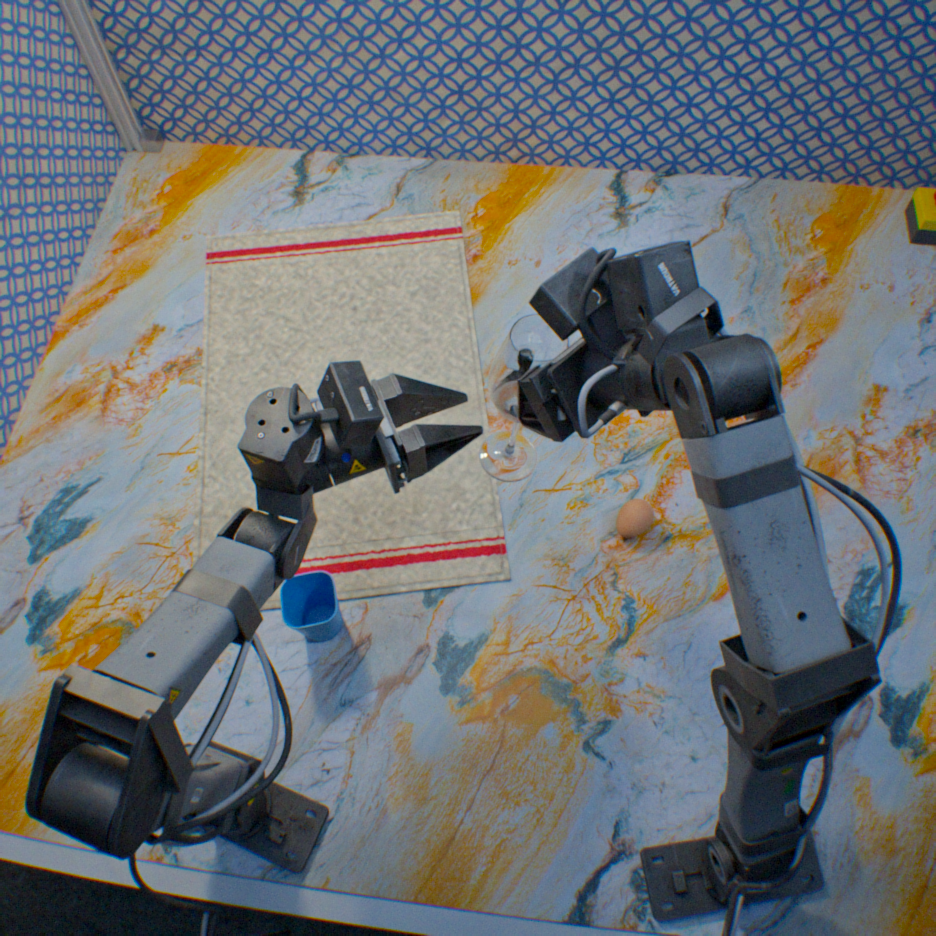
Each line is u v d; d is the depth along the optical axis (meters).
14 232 1.178
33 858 0.955
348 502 1.139
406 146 1.415
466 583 1.079
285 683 1.036
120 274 1.344
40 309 1.259
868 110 1.236
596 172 1.402
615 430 1.178
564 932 0.902
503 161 1.417
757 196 1.362
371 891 0.927
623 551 1.095
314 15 1.221
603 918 0.904
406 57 1.264
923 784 0.948
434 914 0.916
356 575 1.091
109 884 1.764
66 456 1.196
